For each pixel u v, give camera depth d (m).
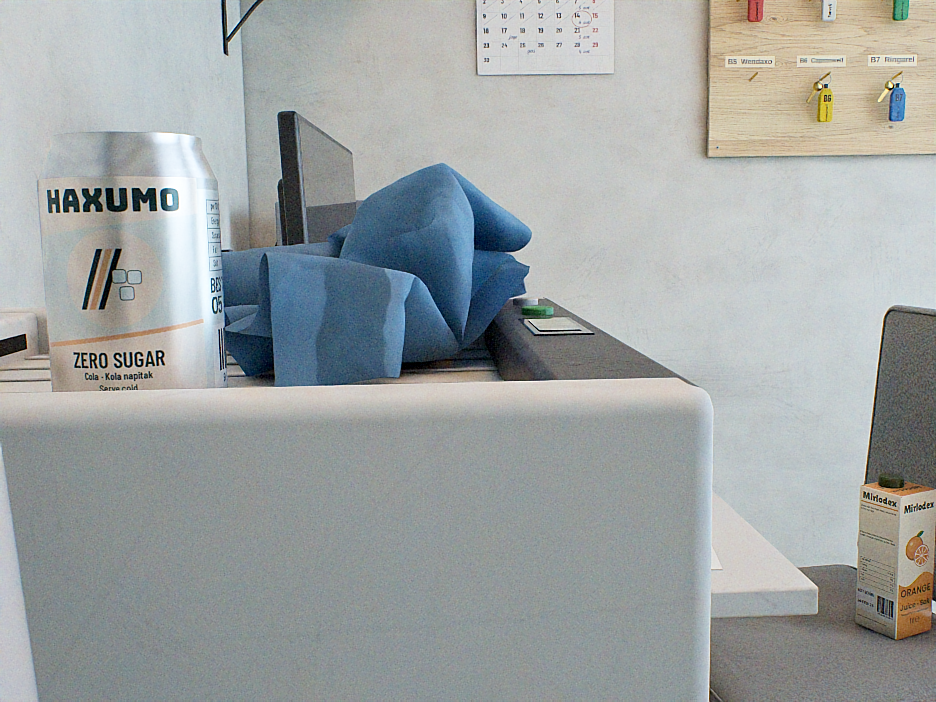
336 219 1.300
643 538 0.293
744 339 2.216
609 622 0.296
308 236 1.051
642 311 2.197
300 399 0.287
